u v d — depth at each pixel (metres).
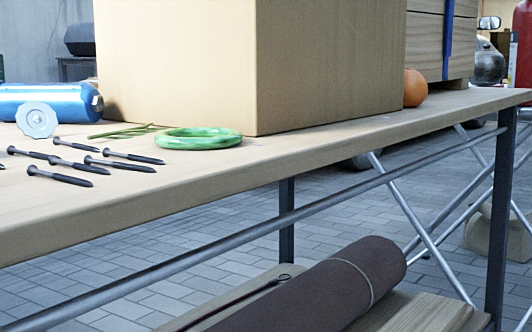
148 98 0.633
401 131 0.645
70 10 7.274
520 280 2.165
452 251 2.475
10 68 6.728
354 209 3.123
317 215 3.016
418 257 2.197
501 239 1.185
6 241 0.281
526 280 2.165
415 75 0.794
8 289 2.112
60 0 7.148
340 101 0.651
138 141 0.532
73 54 6.960
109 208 0.329
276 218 0.534
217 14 0.553
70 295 2.058
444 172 4.023
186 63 0.589
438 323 1.089
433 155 0.840
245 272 2.258
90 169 0.399
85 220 0.317
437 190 3.523
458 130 2.201
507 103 0.990
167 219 2.961
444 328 1.077
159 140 0.491
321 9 0.603
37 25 6.939
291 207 1.499
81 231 0.316
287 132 0.582
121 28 0.644
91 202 0.323
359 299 1.124
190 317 1.213
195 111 0.591
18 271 2.282
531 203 3.220
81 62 6.784
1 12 6.570
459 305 1.164
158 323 1.845
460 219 2.275
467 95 1.004
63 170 0.407
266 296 1.026
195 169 0.408
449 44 1.022
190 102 0.594
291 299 1.011
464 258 2.393
